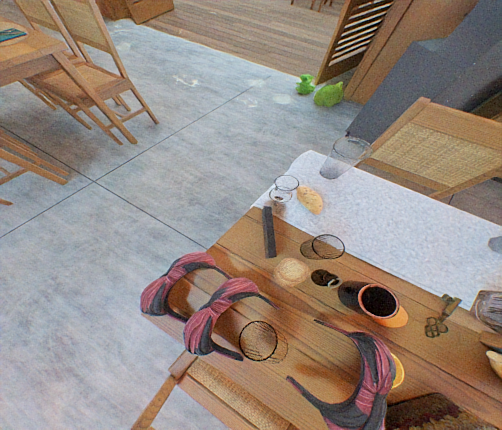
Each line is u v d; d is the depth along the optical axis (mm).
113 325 978
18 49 821
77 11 1000
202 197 1344
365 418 258
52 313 994
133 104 1783
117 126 1344
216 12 2792
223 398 543
